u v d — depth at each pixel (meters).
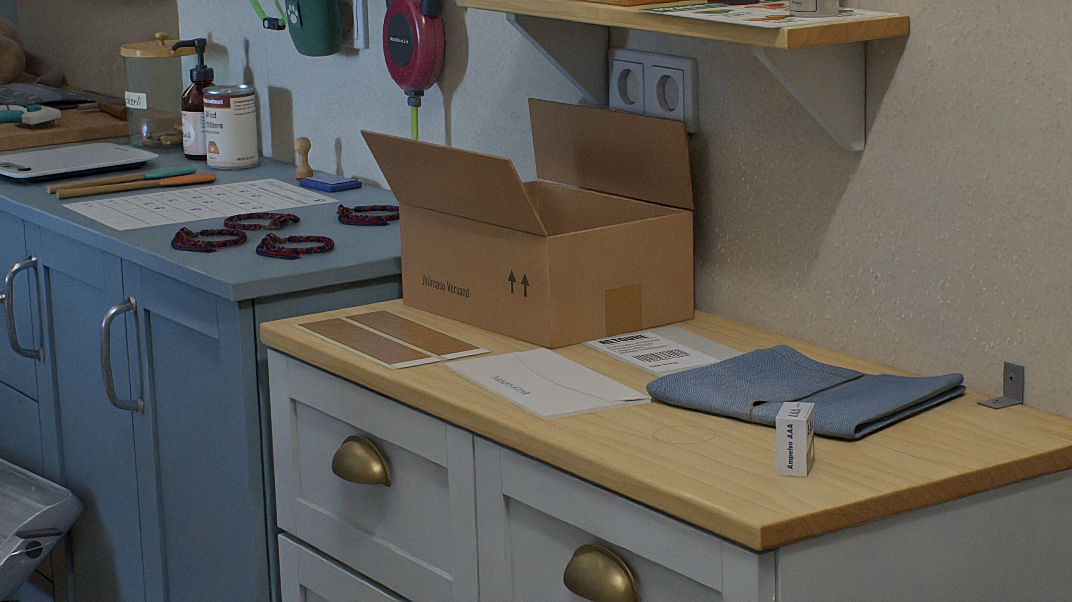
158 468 2.729
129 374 2.750
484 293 2.355
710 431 1.982
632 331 2.335
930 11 2.065
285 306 2.489
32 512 2.987
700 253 2.413
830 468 1.868
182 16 3.413
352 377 2.263
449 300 2.411
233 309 2.469
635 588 1.898
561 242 2.261
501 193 2.260
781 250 2.298
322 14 2.933
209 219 2.790
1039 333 2.011
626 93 2.482
